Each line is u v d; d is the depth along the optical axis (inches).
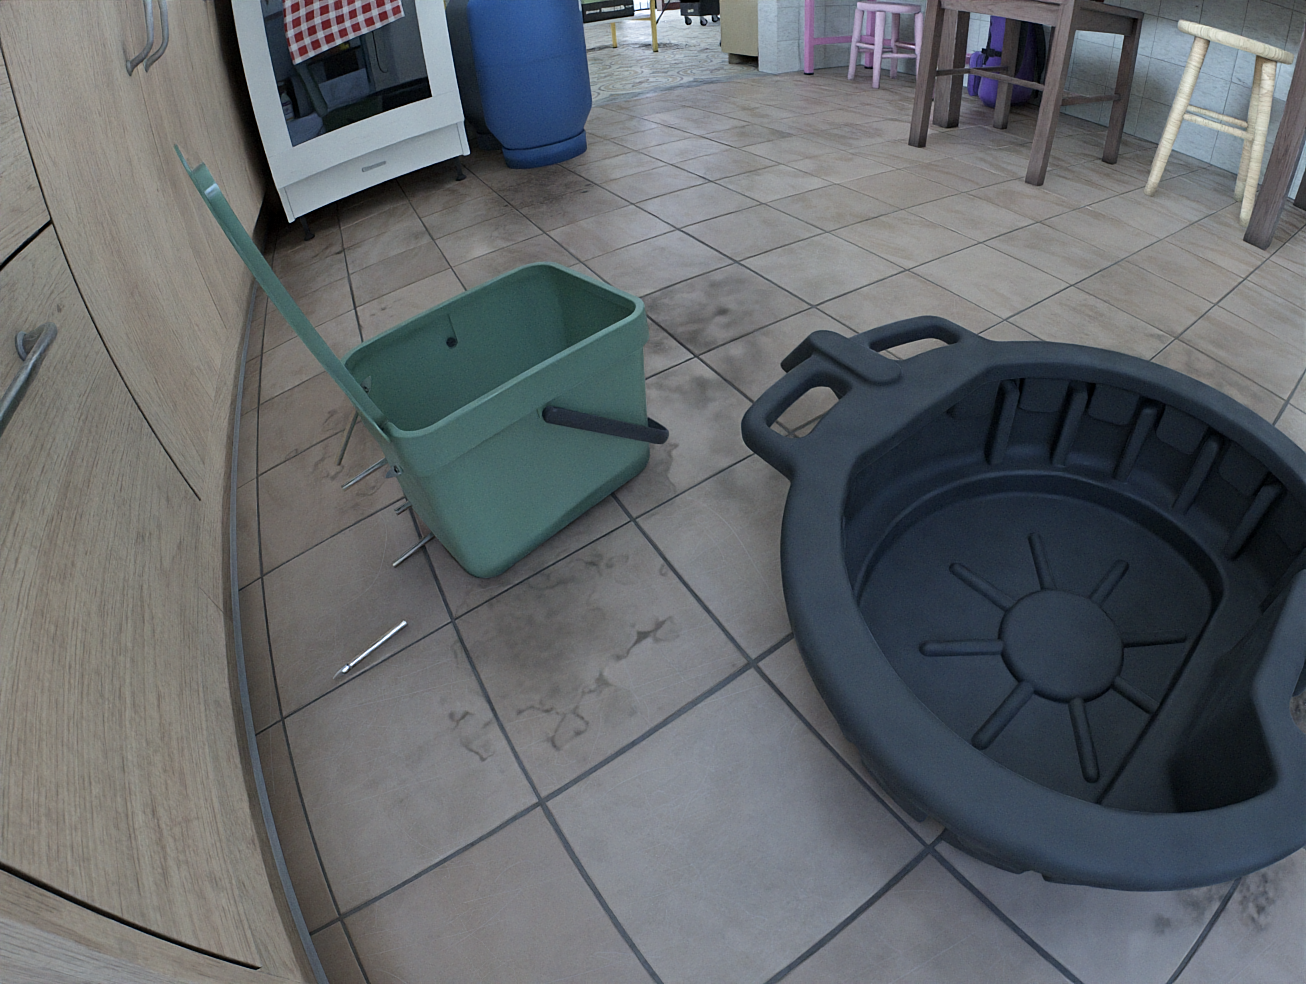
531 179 54.94
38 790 3.20
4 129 4.41
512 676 18.27
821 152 59.15
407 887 12.75
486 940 12.14
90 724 5.39
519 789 15.54
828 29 97.38
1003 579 21.67
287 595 19.47
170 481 13.10
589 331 24.19
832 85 88.65
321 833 13.25
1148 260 43.17
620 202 48.64
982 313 35.57
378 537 22.08
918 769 10.86
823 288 37.16
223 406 25.48
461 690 17.68
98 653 6.60
